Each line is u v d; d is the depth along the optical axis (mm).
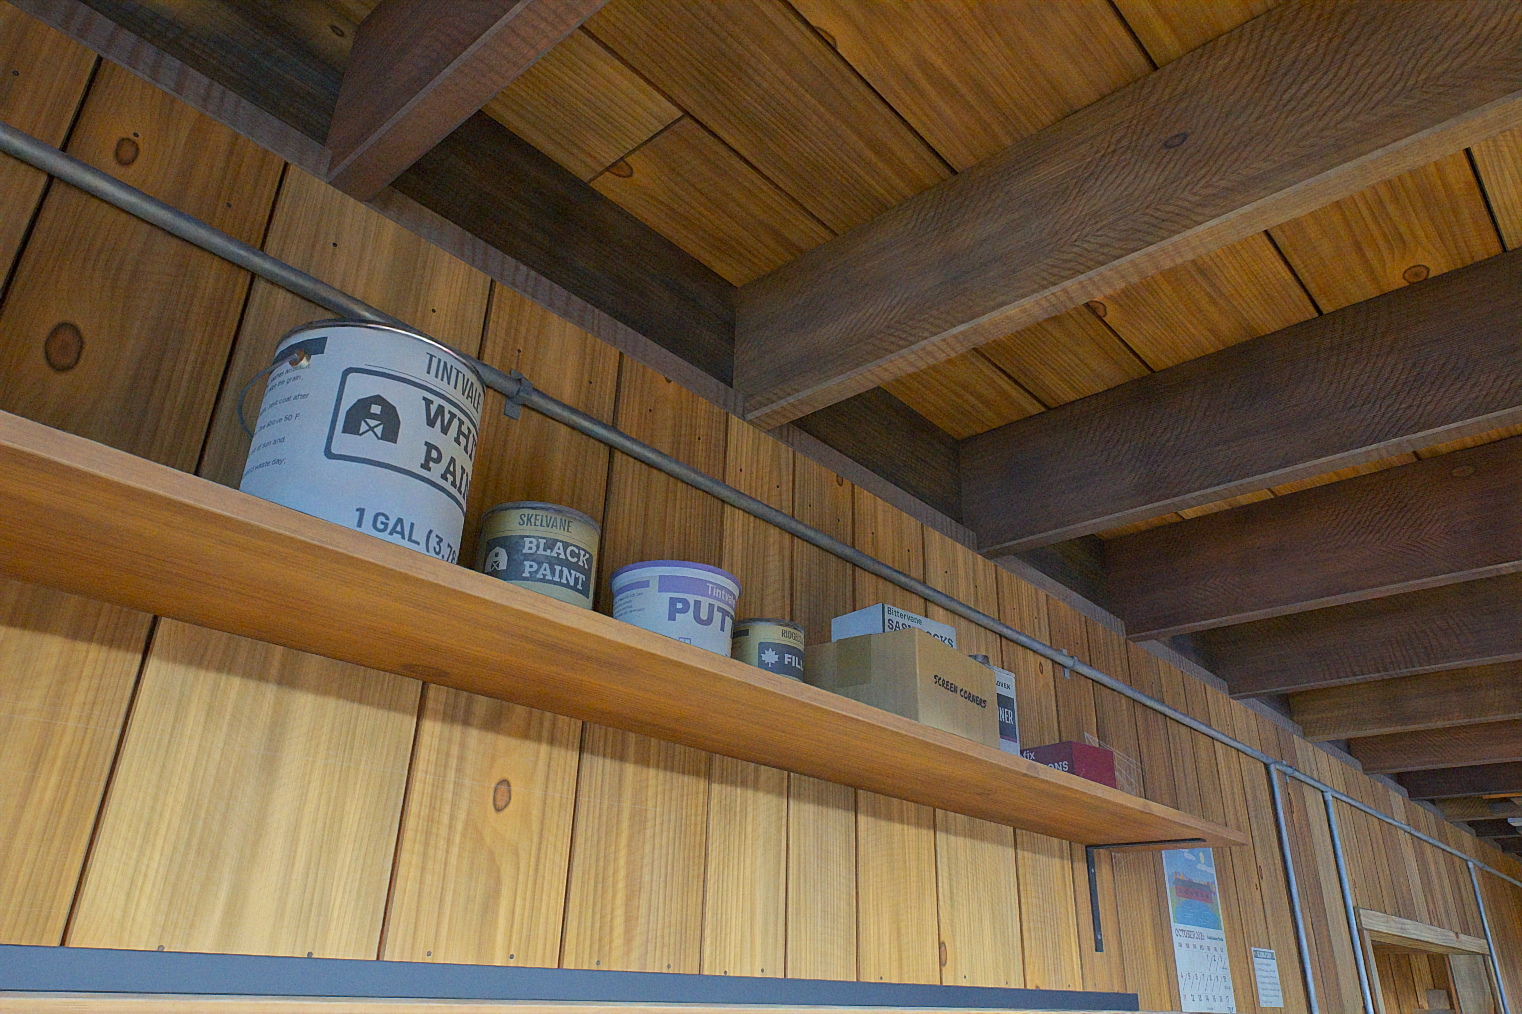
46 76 856
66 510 629
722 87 1214
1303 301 1552
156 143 911
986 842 1620
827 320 1393
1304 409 1547
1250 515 2167
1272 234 1419
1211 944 2162
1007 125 1255
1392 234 1413
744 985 1038
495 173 1241
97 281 843
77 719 752
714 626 1004
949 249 1287
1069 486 1769
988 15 1115
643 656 874
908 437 1822
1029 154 1251
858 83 1203
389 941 879
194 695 815
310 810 859
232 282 930
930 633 1340
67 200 842
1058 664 1976
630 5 1116
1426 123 941
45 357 799
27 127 834
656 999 953
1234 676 2674
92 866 735
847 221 1418
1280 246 1441
